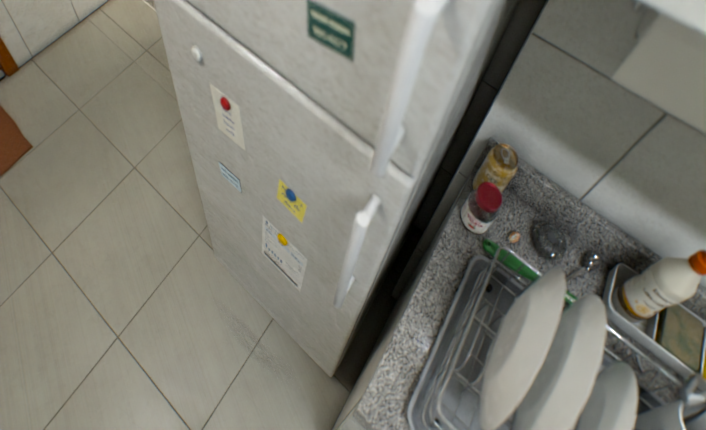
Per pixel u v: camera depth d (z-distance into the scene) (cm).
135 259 178.3
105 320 165.9
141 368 158.3
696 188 74.6
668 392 81.0
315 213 86.2
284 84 69.0
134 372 157.4
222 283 175.5
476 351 82.3
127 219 186.9
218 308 170.5
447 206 122.1
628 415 59.7
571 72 78.0
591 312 63.4
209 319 168.2
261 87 73.7
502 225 96.2
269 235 111.6
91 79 224.3
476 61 58.1
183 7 77.2
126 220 186.6
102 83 223.4
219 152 103.7
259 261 130.6
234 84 79.7
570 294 85.2
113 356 159.7
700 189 74.3
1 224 182.6
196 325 166.8
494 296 87.8
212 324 167.4
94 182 194.8
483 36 48.6
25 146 201.2
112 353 160.2
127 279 174.1
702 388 80.5
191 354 161.6
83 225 184.4
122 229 184.5
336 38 54.3
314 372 160.9
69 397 152.5
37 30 225.0
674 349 81.4
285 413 153.7
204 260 179.8
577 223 92.4
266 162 88.7
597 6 69.5
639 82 60.0
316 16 54.6
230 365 160.5
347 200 74.8
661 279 77.2
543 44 78.7
